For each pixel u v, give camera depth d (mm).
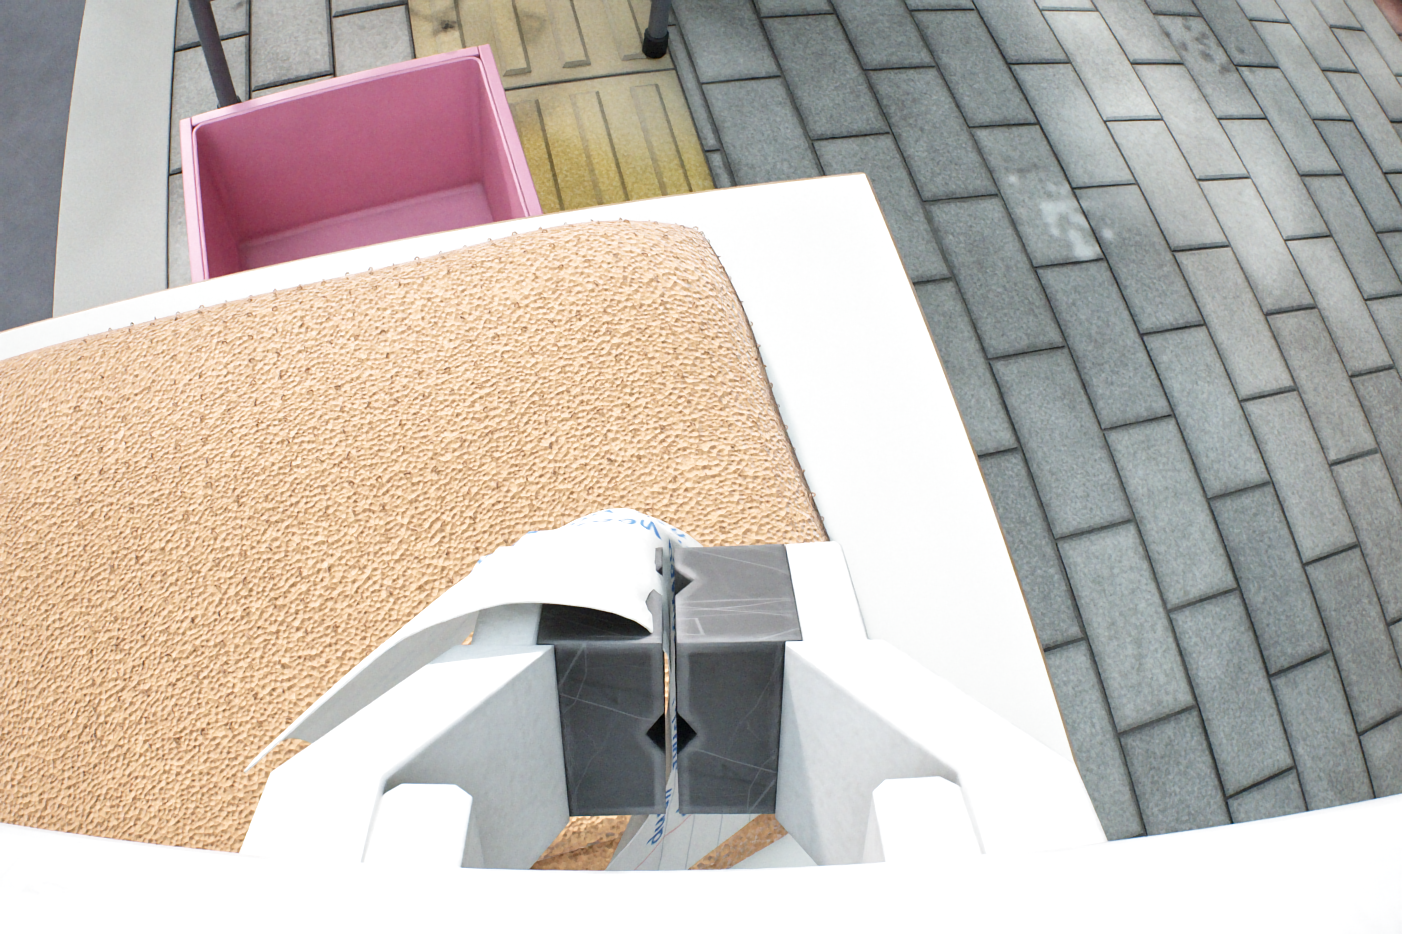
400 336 411
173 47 1161
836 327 455
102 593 354
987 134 1248
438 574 375
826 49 1265
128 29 1165
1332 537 1104
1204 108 1335
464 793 64
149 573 360
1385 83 1456
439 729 70
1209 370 1162
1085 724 989
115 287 1031
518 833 82
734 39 1252
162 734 340
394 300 421
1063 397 1119
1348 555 1100
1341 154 1356
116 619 352
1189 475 1106
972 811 63
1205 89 1353
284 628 361
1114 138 1284
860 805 77
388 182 1065
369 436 390
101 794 327
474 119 1023
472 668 78
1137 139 1286
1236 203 1274
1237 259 1242
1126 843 51
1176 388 1146
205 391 394
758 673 83
